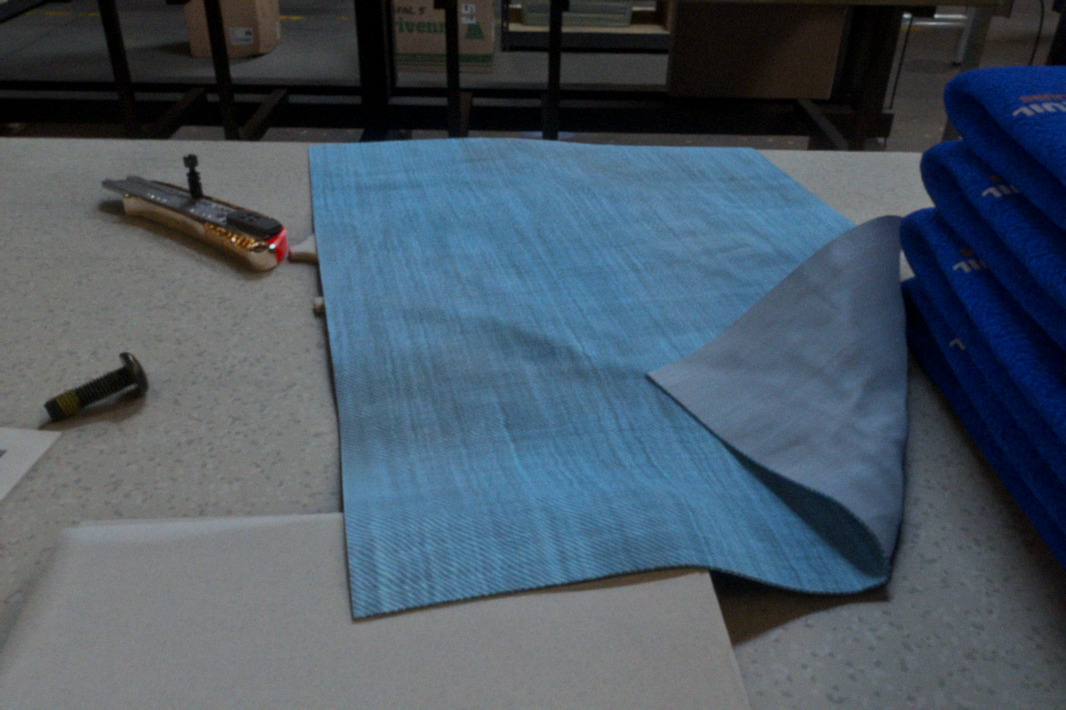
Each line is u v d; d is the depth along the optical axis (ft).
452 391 1.285
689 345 1.402
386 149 2.186
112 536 0.973
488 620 0.879
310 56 13.954
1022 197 1.166
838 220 1.868
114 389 1.272
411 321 1.450
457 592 0.901
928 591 1.012
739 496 1.121
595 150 2.199
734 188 2.010
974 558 1.057
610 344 1.400
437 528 0.969
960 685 0.907
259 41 13.660
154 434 1.230
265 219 1.699
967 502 1.141
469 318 1.462
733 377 1.309
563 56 14.215
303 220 1.837
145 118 9.176
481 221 1.787
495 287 1.553
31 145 2.182
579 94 9.674
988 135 1.245
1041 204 1.077
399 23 12.925
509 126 9.219
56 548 0.956
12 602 0.977
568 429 1.216
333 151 2.167
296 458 1.192
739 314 1.488
